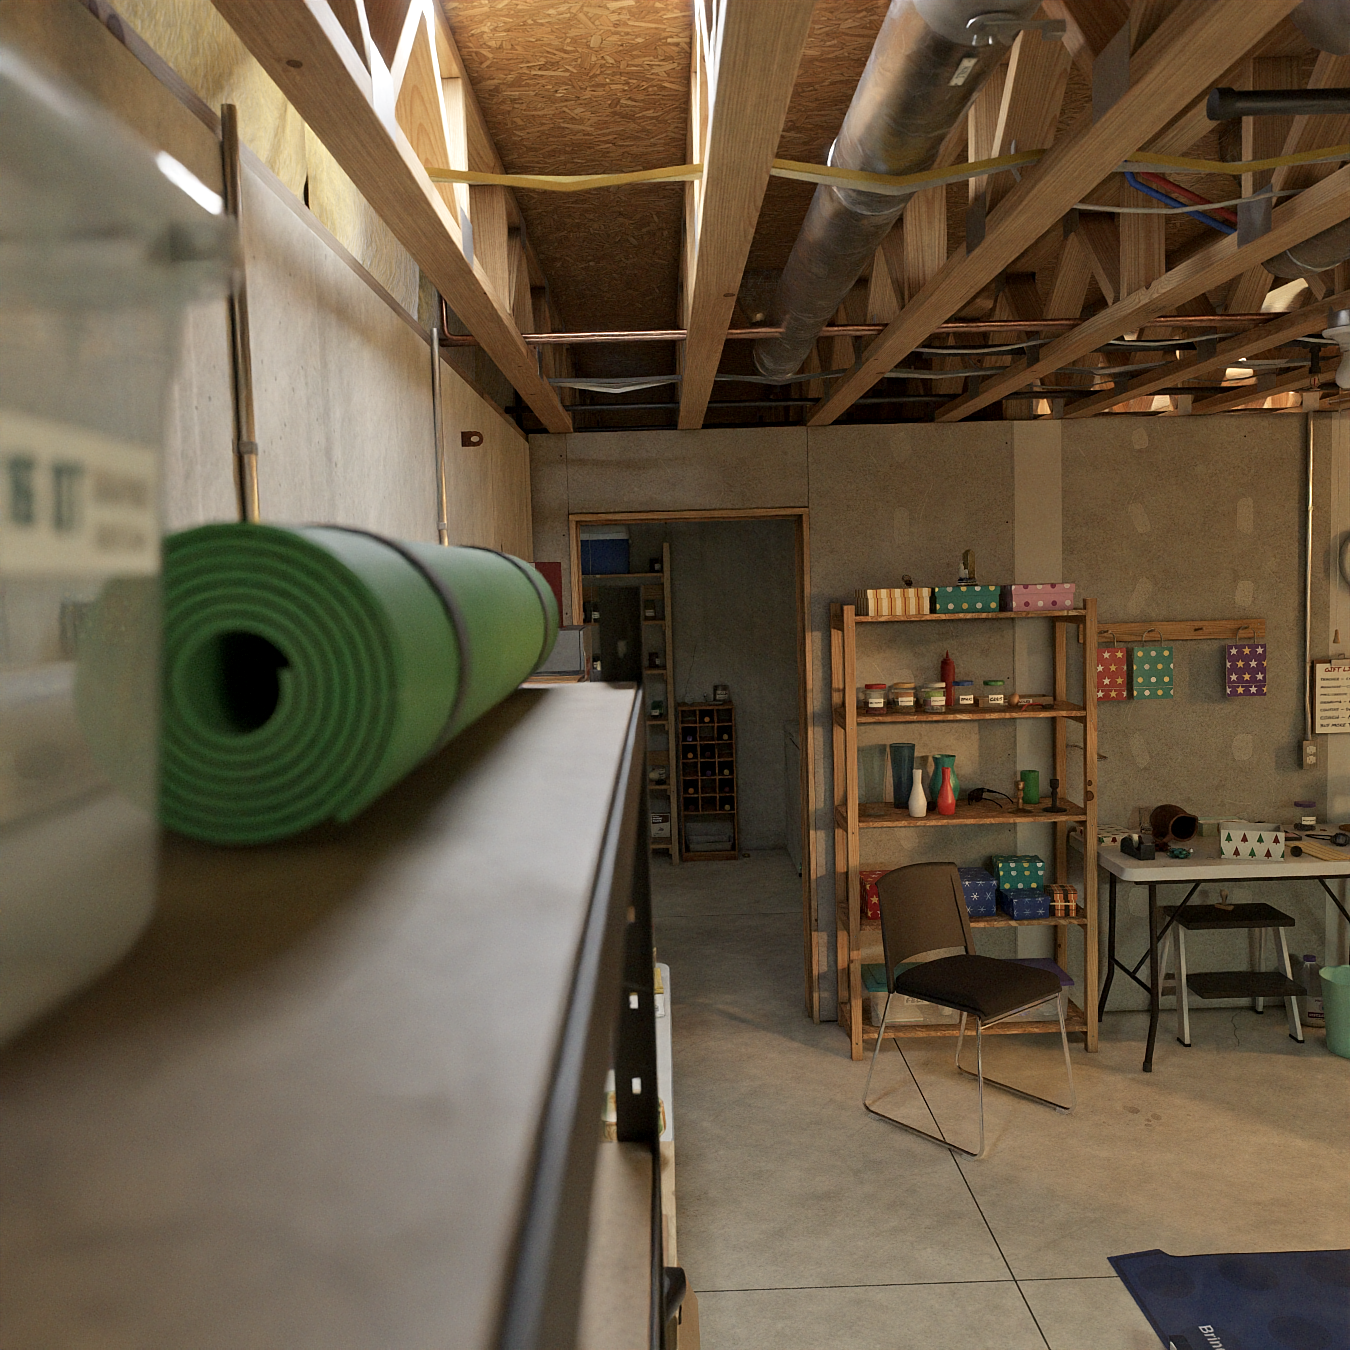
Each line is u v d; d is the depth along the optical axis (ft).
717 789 25.149
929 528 15.535
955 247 11.555
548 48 6.949
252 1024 0.823
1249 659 15.522
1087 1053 14.795
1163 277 8.366
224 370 4.593
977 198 7.092
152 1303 0.505
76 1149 0.646
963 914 13.907
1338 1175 11.710
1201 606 15.658
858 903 14.626
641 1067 3.511
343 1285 0.514
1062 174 5.751
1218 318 10.021
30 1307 0.504
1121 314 9.137
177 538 1.320
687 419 14.455
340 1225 0.562
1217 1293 9.828
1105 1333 9.418
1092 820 14.583
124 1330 0.487
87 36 3.549
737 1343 9.430
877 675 15.676
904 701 14.709
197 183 4.377
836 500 15.492
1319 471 15.541
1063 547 15.576
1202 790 15.848
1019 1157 12.252
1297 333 10.046
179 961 0.967
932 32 4.507
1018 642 15.664
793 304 9.101
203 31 4.871
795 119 8.156
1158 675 15.521
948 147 8.421
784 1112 13.429
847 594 15.588
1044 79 6.289
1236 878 14.050
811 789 15.768
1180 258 11.828
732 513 15.476
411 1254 0.536
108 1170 0.622
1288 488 15.553
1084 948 14.807
